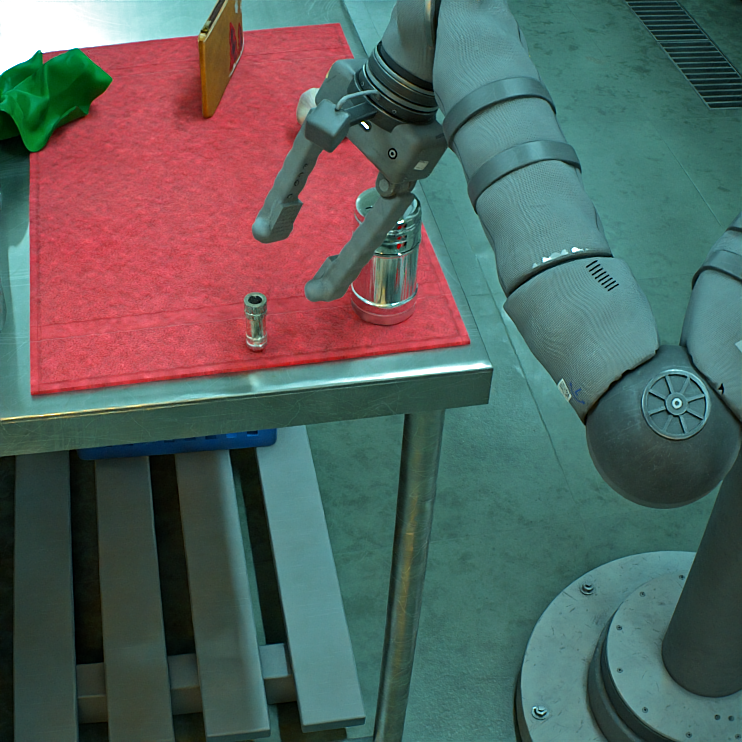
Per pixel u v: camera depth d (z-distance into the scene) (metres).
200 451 2.028
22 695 1.680
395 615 1.323
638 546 1.957
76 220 1.221
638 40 3.268
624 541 1.967
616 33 3.298
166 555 1.993
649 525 1.989
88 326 1.099
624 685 1.599
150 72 1.440
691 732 1.531
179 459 2.016
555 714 1.677
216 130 1.337
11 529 2.043
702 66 3.182
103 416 1.032
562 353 0.723
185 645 1.858
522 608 1.880
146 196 1.247
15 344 1.091
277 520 1.911
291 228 1.020
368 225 0.930
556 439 2.150
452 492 2.070
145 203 1.238
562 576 1.922
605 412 0.700
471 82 0.782
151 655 1.728
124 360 1.064
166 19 1.553
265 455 2.016
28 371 1.064
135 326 1.097
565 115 2.966
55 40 1.523
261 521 2.040
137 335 1.088
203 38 1.287
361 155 1.290
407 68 0.852
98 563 1.984
